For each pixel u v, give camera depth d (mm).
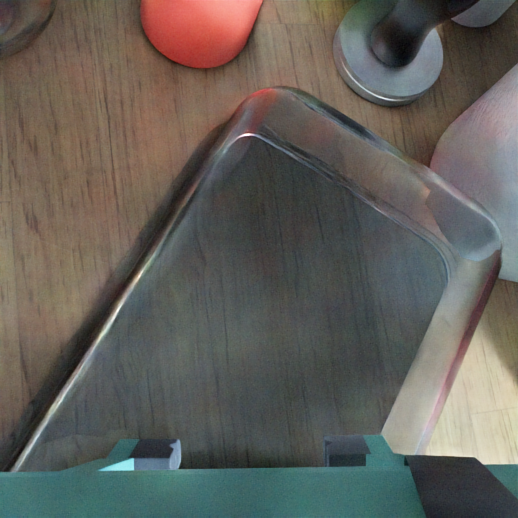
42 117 302
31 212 290
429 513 75
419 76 344
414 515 93
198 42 305
